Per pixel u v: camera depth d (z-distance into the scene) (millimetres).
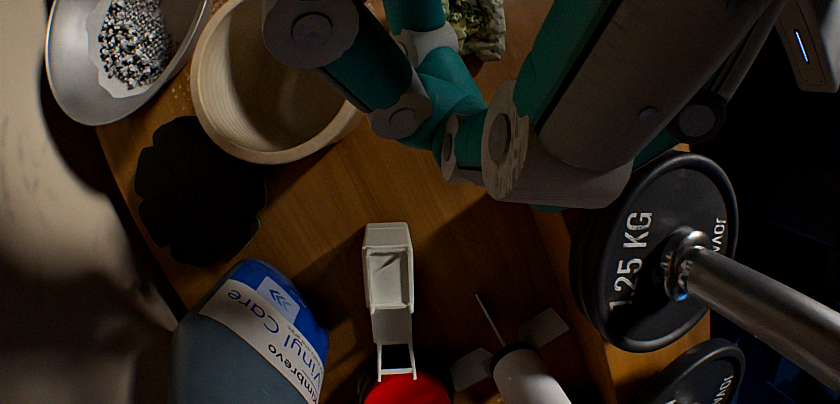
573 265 193
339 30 56
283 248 264
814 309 81
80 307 175
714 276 138
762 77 1253
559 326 279
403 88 77
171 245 229
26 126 154
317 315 268
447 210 275
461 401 322
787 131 1358
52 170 183
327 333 270
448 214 276
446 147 83
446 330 300
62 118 205
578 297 194
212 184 225
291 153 154
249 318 189
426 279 286
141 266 270
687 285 157
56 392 116
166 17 203
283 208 257
